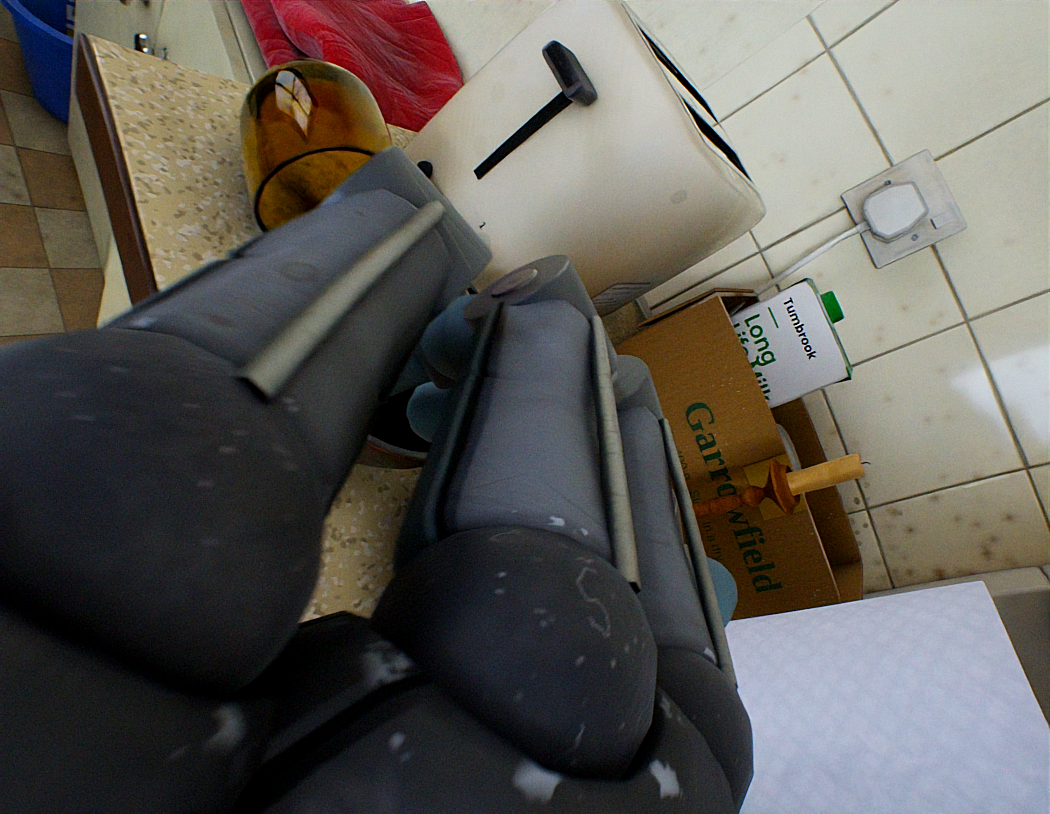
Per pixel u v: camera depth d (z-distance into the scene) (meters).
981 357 0.405
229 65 0.422
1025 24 0.340
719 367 0.377
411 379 0.104
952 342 0.416
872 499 0.487
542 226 0.279
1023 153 0.356
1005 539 0.416
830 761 0.164
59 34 0.765
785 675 0.195
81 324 0.873
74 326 0.863
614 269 0.322
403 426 0.254
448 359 0.087
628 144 0.240
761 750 0.183
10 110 0.887
